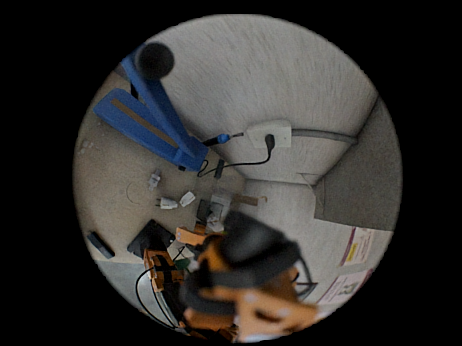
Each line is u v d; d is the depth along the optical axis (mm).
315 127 125
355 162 66
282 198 551
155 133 114
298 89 66
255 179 714
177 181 238
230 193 524
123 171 74
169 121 80
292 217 461
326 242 230
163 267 56
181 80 71
